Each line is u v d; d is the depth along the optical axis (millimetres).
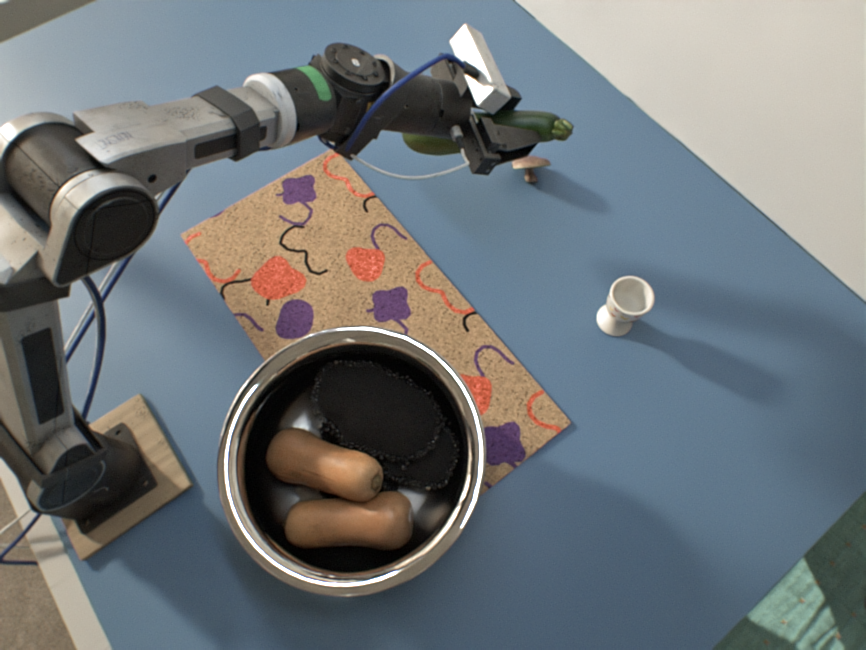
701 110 786
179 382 694
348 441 613
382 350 610
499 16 952
